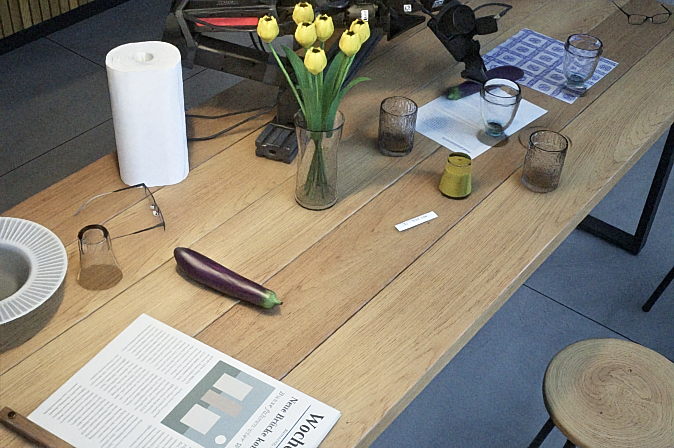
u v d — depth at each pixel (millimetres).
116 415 1328
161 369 1404
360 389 1403
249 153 1886
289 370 1429
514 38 2345
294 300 1551
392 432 2262
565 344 2526
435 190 1816
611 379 1829
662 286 2557
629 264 2807
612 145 1974
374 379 1421
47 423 1308
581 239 2892
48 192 1753
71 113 3329
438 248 1675
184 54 1768
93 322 1488
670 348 2532
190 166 1840
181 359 1423
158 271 1592
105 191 1763
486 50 2288
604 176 1881
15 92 3426
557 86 2162
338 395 1392
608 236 2871
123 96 1644
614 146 1971
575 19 2453
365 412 1369
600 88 2167
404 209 1763
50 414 1322
